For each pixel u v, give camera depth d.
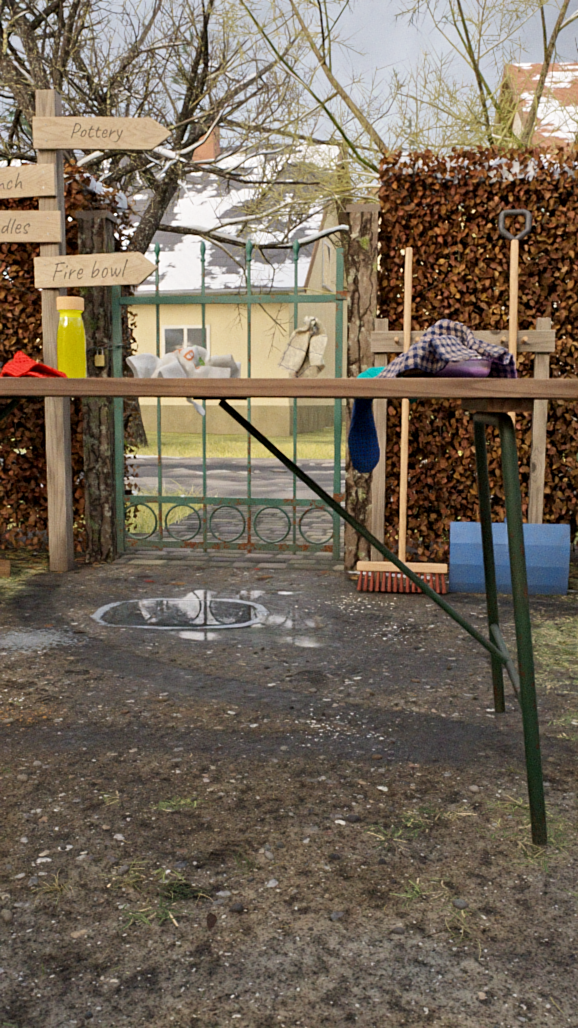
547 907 1.251
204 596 3.236
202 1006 1.043
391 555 1.687
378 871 1.345
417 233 3.596
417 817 1.521
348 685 2.228
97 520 3.863
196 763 1.742
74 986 1.077
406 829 1.478
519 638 1.382
